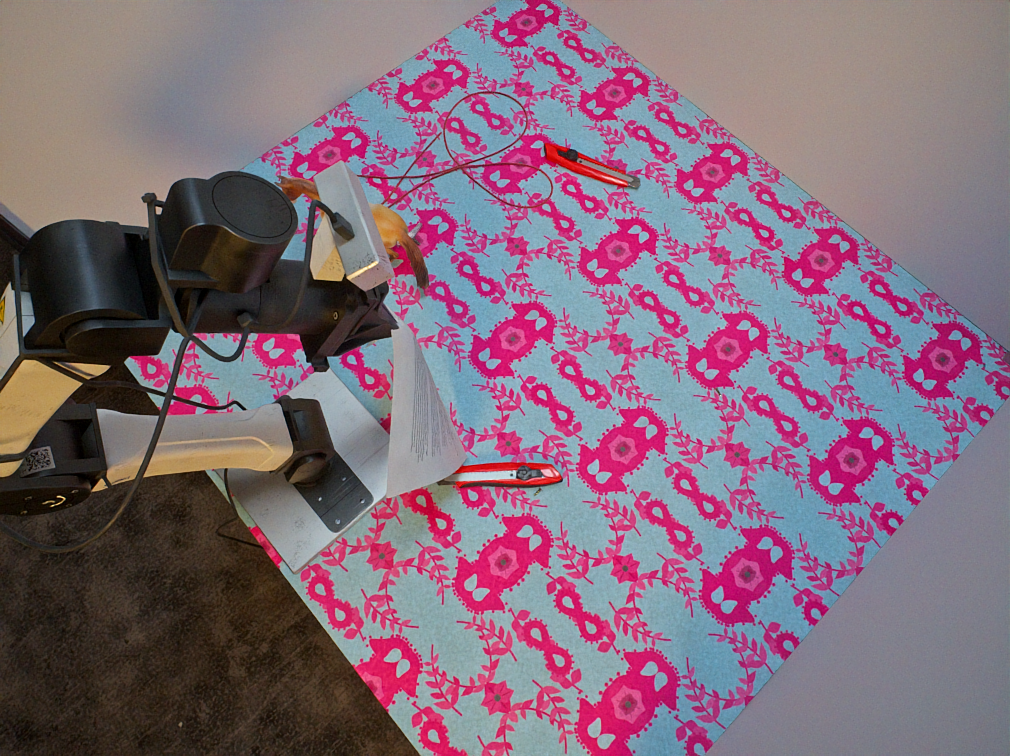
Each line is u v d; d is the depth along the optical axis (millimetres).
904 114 840
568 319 963
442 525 853
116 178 907
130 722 1559
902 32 777
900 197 923
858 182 961
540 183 1050
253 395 916
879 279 992
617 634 807
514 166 1062
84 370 419
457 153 1071
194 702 1576
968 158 814
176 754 1536
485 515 858
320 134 1083
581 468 882
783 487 875
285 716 1567
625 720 772
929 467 886
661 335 955
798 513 862
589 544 846
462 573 832
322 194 444
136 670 1601
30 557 1695
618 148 1077
